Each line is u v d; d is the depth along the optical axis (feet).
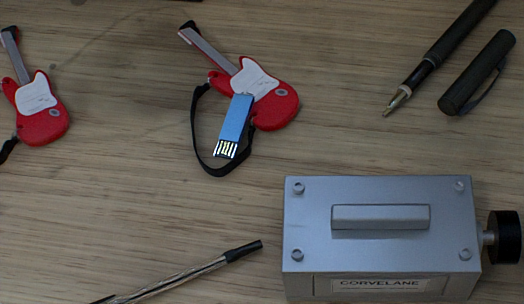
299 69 1.589
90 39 1.683
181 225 1.417
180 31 1.647
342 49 1.608
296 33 1.642
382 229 1.220
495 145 1.452
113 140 1.532
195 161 1.489
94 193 1.469
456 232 1.206
